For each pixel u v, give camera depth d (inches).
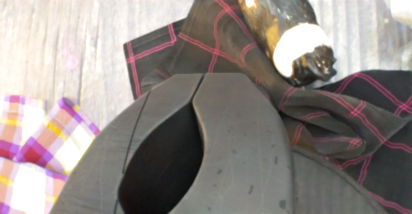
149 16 12.92
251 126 4.14
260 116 4.30
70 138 13.43
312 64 8.09
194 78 5.52
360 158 9.98
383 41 10.41
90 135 13.18
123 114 4.72
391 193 9.31
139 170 4.15
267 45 9.07
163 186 4.80
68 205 3.51
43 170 12.51
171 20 12.63
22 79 14.62
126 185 3.81
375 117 8.96
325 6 11.03
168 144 4.70
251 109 4.48
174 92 5.15
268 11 8.79
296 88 8.80
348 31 10.76
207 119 4.37
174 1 12.66
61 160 13.49
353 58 10.66
